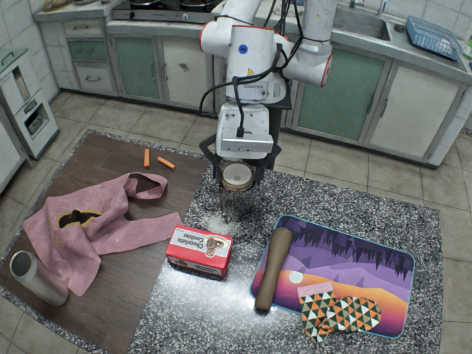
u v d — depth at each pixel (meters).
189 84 2.021
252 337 0.578
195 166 0.855
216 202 0.786
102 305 0.592
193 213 0.762
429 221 0.770
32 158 1.913
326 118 1.945
